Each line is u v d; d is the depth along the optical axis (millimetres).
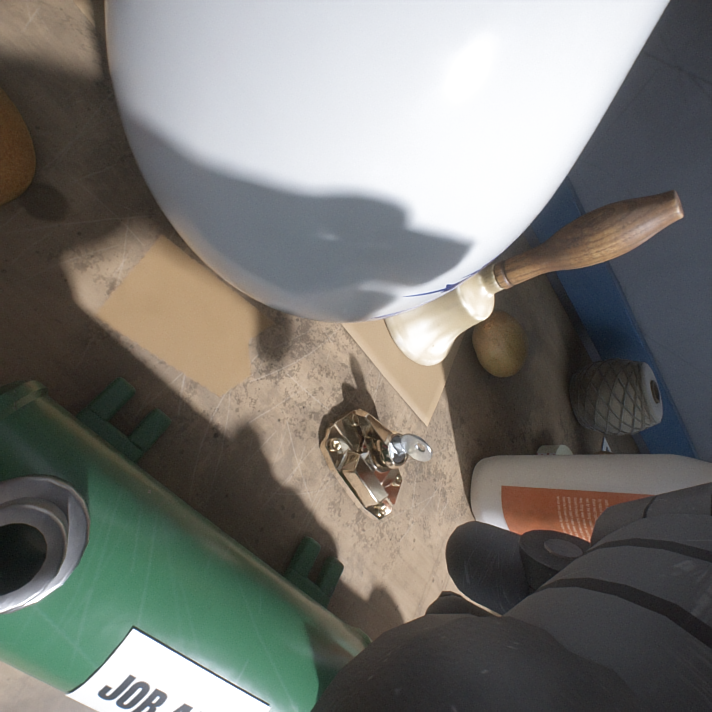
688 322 421
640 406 364
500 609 84
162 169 98
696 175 338
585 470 214
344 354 224
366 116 72
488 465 268
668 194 156
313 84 70
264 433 181
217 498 161
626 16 72
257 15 66
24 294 133
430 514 241
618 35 74
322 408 205
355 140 75
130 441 138
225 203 93
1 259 131
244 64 71
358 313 129
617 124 345
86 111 159
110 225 156
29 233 138
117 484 96
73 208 149
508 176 87
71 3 165
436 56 67
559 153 91
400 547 220
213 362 172
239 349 181
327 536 191
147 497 101
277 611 113
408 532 226
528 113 77
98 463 95
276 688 103
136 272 159
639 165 356
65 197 148
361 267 101
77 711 118
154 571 92
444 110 72
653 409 363
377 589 203
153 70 82
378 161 78
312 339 211
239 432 173
